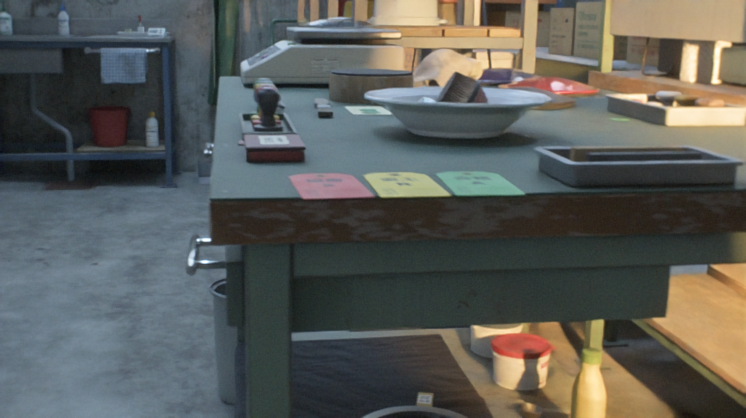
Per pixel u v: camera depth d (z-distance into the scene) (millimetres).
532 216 765
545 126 1214
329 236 742
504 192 754
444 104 1017
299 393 1847
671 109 1221
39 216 4381
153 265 3562
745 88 1910
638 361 2630
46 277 3385
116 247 3825
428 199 748
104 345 2705
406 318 871
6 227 4153
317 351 2077
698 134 1150
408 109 1063
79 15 5361
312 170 854
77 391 2377
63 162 5528
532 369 1865
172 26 5426
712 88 1899
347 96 1499
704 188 788
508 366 1873
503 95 1201
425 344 2129
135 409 2274
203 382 2444
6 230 4097
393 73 1585
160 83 5513
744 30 1768
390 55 1797
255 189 759
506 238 800
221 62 5419
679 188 786
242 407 1784
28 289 3237
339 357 2043
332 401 1811
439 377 1937
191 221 4315
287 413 802
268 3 5507
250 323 779
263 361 789
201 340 2756
